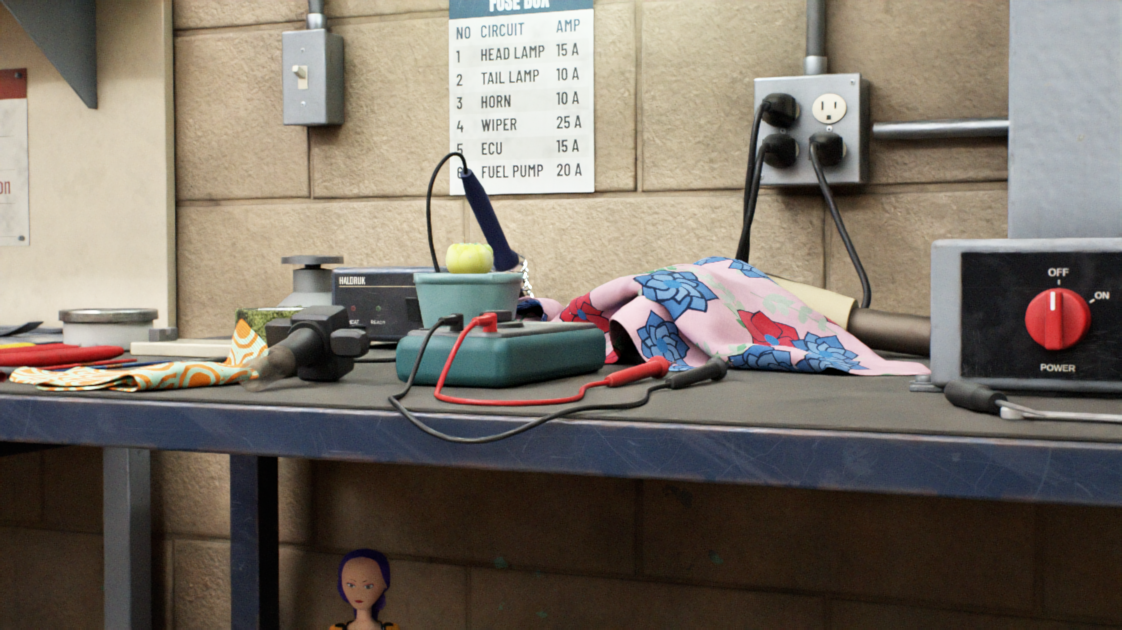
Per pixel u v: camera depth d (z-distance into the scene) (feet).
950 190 4.959
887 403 3.124
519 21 5.549
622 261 5.422
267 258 6.035
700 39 5.278
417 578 5.802
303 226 5.962
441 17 5.694
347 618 5.935
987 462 2.613
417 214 5.754
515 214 5.588
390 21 5.783
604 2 5.430
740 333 4.120
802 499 5.181
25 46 6.405
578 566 5.529
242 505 5.799
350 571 4.265
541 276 5.552
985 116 4.898
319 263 5.378
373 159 5.824
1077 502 2.556
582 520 5.516
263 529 5.799
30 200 6.421
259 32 6.019
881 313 4.474
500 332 3.499
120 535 6.082
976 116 4.909
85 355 4.352
